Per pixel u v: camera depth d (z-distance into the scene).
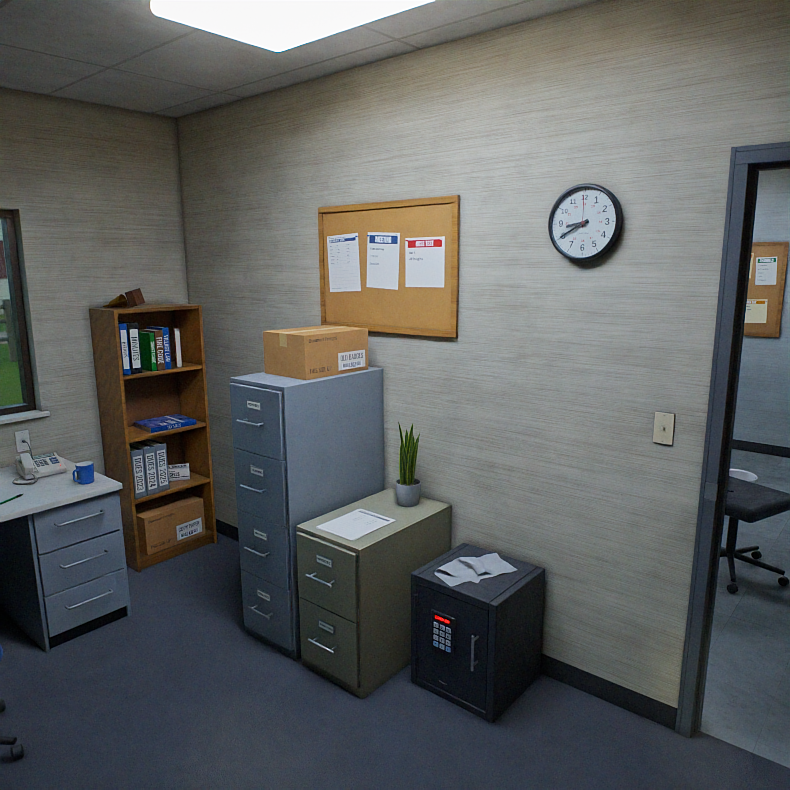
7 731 2.508
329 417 2.933
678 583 2.394
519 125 2.515
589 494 2.573
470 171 2.690
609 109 2.284
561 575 2.714
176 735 2.491
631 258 2.318
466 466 2.948
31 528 2.913
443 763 2.343
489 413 2.821
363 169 3.063
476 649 2.539
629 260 2.324
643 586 2.485
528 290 2.605
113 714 2.609
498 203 2.630
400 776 2.284
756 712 2.584
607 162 2.319
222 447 4.207
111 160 3.701
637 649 2.542
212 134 3.763
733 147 2.043
